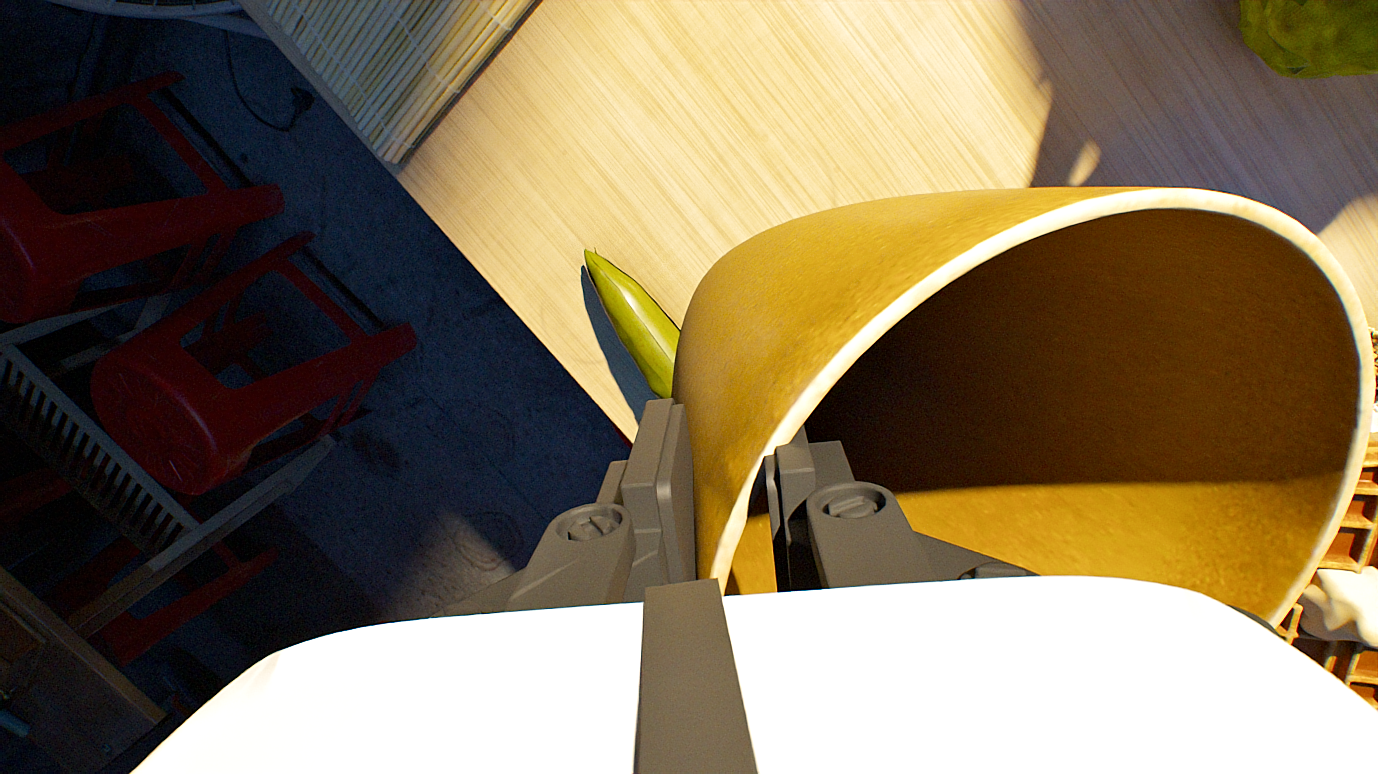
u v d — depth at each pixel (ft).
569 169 1.365
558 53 1.263
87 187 5.078
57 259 3.968
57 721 4.584
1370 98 0.911
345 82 1.410
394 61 1.350
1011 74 1.038
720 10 1.136
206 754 0.187
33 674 4.279
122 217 4.188
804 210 1.243
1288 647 0.179
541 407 5.059
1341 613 1.147
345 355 4.713
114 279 6.141
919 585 0.223
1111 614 0.195
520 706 0.184
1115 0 0.955
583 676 0.193
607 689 0.186
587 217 1.400
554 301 1.525
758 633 0.204
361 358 4.804
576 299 1.502
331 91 1.471
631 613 0.226
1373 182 0.950
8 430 6.900
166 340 4.095
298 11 1.369
